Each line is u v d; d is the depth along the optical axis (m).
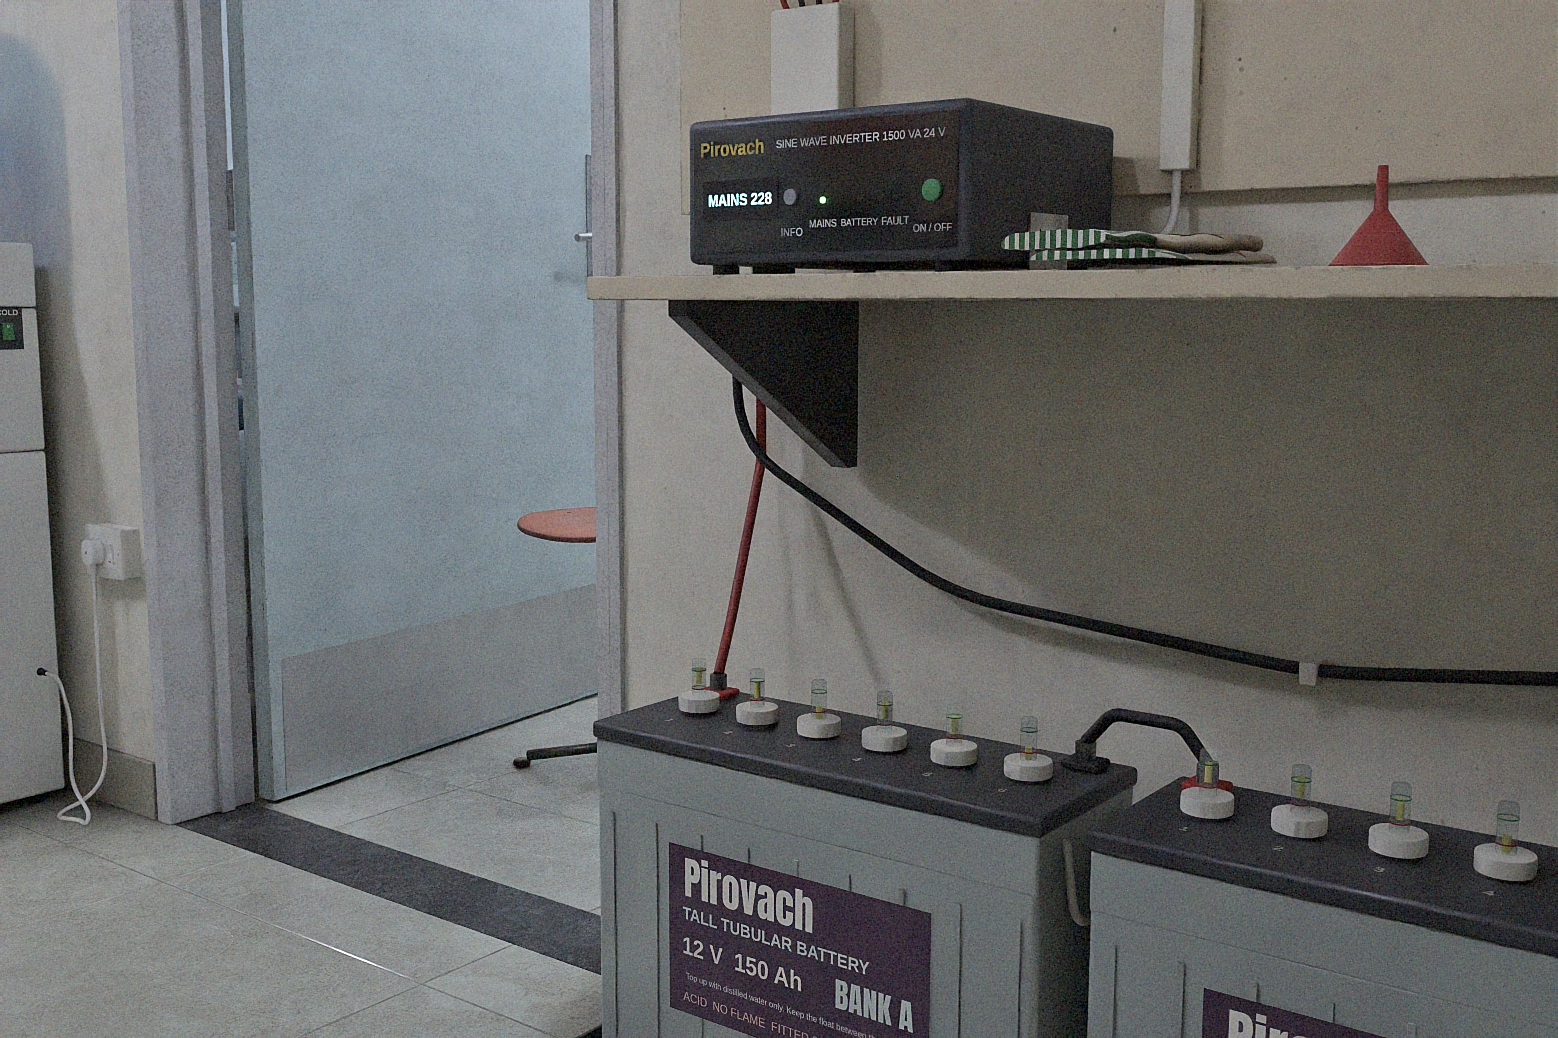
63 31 2.626
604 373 1.947
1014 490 1.624
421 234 2.982
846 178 1.339
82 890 2.369
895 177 1.309
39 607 2.734
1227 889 1.192
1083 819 1.352
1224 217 1.460
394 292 2.933
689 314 1.479
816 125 1.352
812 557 1.791
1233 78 1.426
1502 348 1.327
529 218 3.244
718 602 1.883
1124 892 1.245
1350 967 1.141
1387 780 1.423
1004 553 1.639
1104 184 1.462
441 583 3.096
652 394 1.913
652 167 1.876
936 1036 1.370
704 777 1.503
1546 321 1.304
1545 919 1.073
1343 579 1.428
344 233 2.818
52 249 2.718
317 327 2.780
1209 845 1.220
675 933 1.544
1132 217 1.515
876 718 1.595
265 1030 1.912
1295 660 1.463
